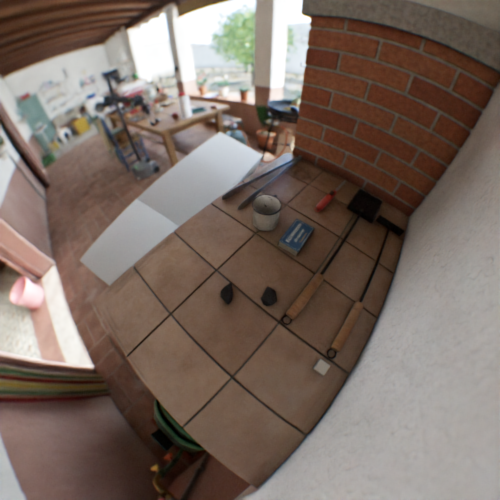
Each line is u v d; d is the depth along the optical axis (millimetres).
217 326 418
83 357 1037
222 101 2701
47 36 1148
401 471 79
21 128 2186
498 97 152
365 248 538
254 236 564
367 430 172
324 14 311
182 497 300
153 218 766
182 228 584
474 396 75
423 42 220
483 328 111
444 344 160
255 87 2165
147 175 2197
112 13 1386
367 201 659
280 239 530
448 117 316
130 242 692
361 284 472
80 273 1452
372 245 545
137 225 729
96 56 3302
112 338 1152
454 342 145
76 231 1757
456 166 349
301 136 744
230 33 3946
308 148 765
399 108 410
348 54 388
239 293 465
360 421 200
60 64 2606
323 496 115
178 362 368
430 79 283
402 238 562
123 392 942
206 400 325
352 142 611
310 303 448
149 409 901
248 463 246
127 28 2305
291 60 8526
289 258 521
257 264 511
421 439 93
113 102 1432
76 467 295
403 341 257
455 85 239
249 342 398
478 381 81
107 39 2771
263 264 511
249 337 405
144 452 685
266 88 2084
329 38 378
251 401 326
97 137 3545
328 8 289
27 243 1142
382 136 515
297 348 388
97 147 3132
